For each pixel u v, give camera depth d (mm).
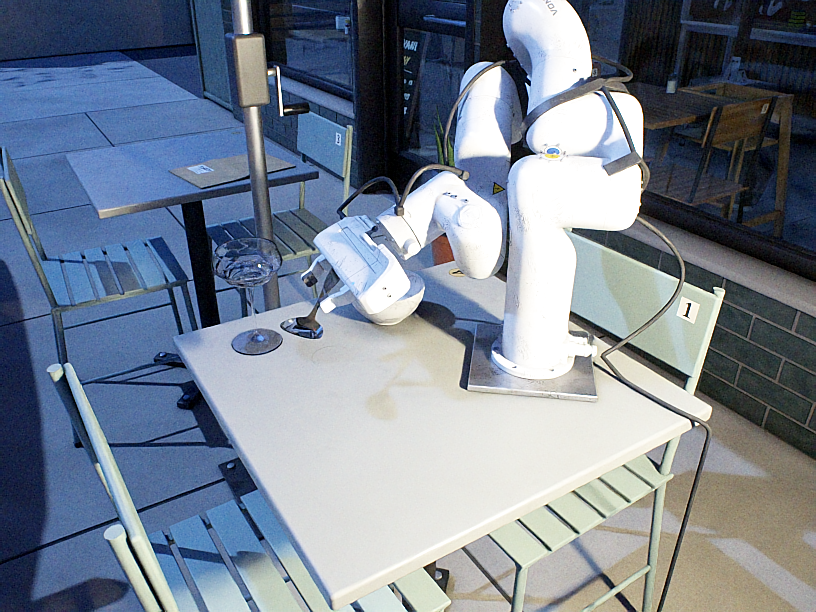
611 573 1588
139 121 5628
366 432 897
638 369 1026
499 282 1288
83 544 1664
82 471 1897
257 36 1303
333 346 1087
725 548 1650
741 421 2091
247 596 1294
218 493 1824
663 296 1153
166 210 3745
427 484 811
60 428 2065
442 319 1163
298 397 966
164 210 3746
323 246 1006
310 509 775
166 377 2311
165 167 1951
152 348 2476
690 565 1606
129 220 3614
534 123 922
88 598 1524
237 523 1131
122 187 1794
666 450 1214
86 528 1710
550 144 923
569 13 957
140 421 2098
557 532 1112
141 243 2182
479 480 817
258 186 1446
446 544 735
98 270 2004
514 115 1037
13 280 2977
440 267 1347
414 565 719
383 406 947
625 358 1054
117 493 692
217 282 2954
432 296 1238
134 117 5761
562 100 906
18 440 2013
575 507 1162
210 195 1776
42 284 1765
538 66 959
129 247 2154
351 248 973
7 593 1533
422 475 825
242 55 1302
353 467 837
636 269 1190
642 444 878
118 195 1737
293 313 1183
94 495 1814
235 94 1345
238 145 2156
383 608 985
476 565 1616
